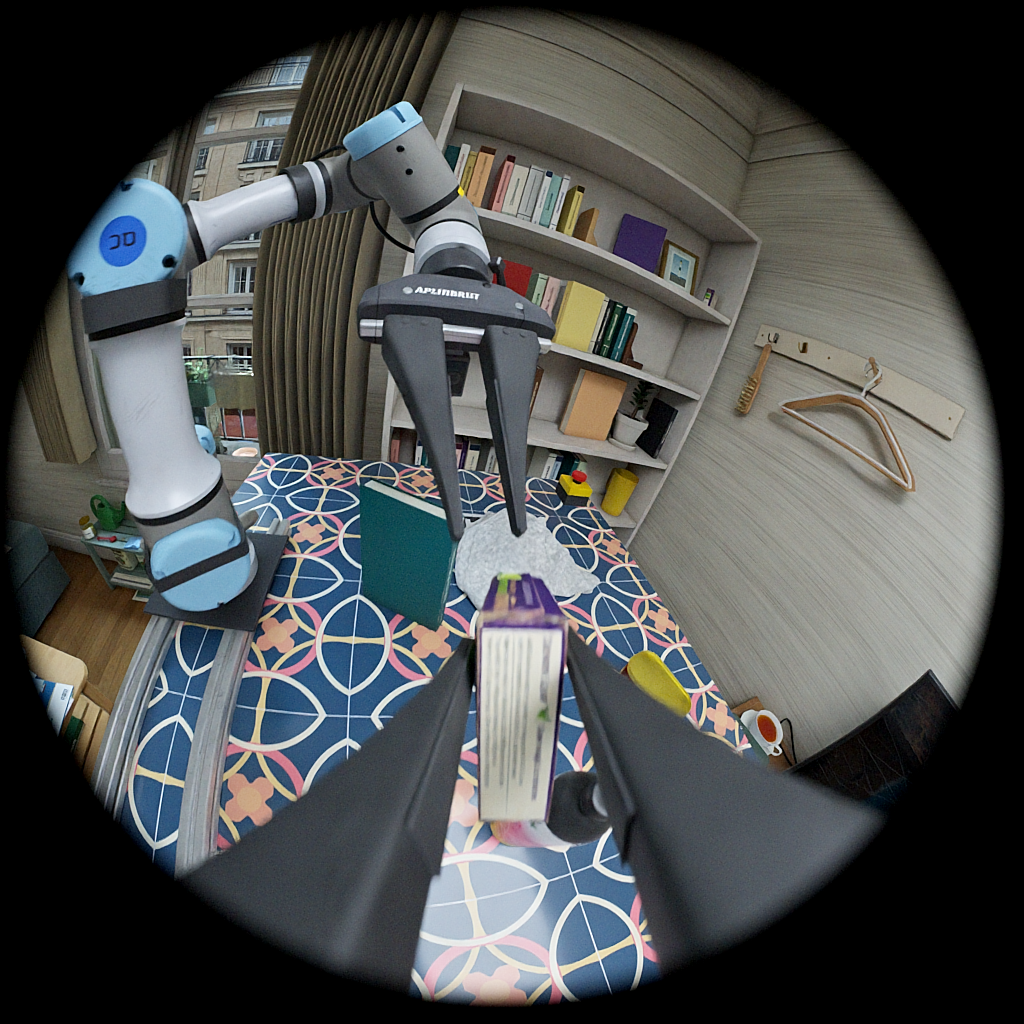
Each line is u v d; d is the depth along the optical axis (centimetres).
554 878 19.5
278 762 22.9
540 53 38.4
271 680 30.0
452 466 14.6
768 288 72.5
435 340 16.6
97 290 6.4
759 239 63.8
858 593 49.5
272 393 76.7
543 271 83.8
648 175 56.9
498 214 56.7
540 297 78.9
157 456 14.8
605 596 57.6
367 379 91.1
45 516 71.4
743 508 87.9
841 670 49.1
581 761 31.6
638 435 107.7
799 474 69.4
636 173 58.1
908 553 38.1
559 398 110.3
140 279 8.2
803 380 66.5
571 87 47.5
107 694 56.7
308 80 27.6
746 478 87.3
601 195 70.7
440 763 5.3
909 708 23.3
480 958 11.3
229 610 31.7
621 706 5.9
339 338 72.2
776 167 52.3
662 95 47.2
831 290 51.8
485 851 21.3
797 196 50.4
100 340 8.4
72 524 81.8
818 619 59.1
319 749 25.8
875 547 46.8
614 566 66.0
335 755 25.9
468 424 90.8
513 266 68.4
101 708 43.1
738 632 83.4
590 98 50.2
